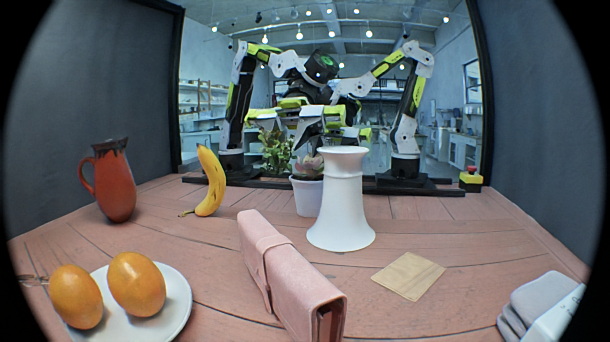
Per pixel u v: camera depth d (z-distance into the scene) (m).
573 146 0.224
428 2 3.695
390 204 0.592
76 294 0.126
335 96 0.636
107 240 0.368
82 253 0.294
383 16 5.058
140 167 0.826
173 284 0.269
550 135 0.307
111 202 0.414
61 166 0.437
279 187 0.746
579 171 0.206
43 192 0.363
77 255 0.281
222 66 6.487
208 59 5.727
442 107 6.084
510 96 0.490
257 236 0.240
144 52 0.743
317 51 0.434
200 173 1.000
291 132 2.789
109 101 0.625
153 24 0.739
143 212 0.540
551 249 0.241
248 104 0.755
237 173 0.801
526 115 0.415
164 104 0.931
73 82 0.438
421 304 0.238
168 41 0.866
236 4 4.326
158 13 0.742
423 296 0.252
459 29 3.700
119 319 0.175
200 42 5.219
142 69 0.759
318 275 0.173
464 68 4.251
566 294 0.100
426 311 0.223
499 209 0.479
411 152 0.663
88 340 0.120
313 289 0.156
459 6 3.291
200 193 0.717
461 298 0.227
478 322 0.175
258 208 0.594
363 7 4.653
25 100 0.264
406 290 0.266
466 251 0.332
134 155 0.788
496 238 0.347
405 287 0.273
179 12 0.829
